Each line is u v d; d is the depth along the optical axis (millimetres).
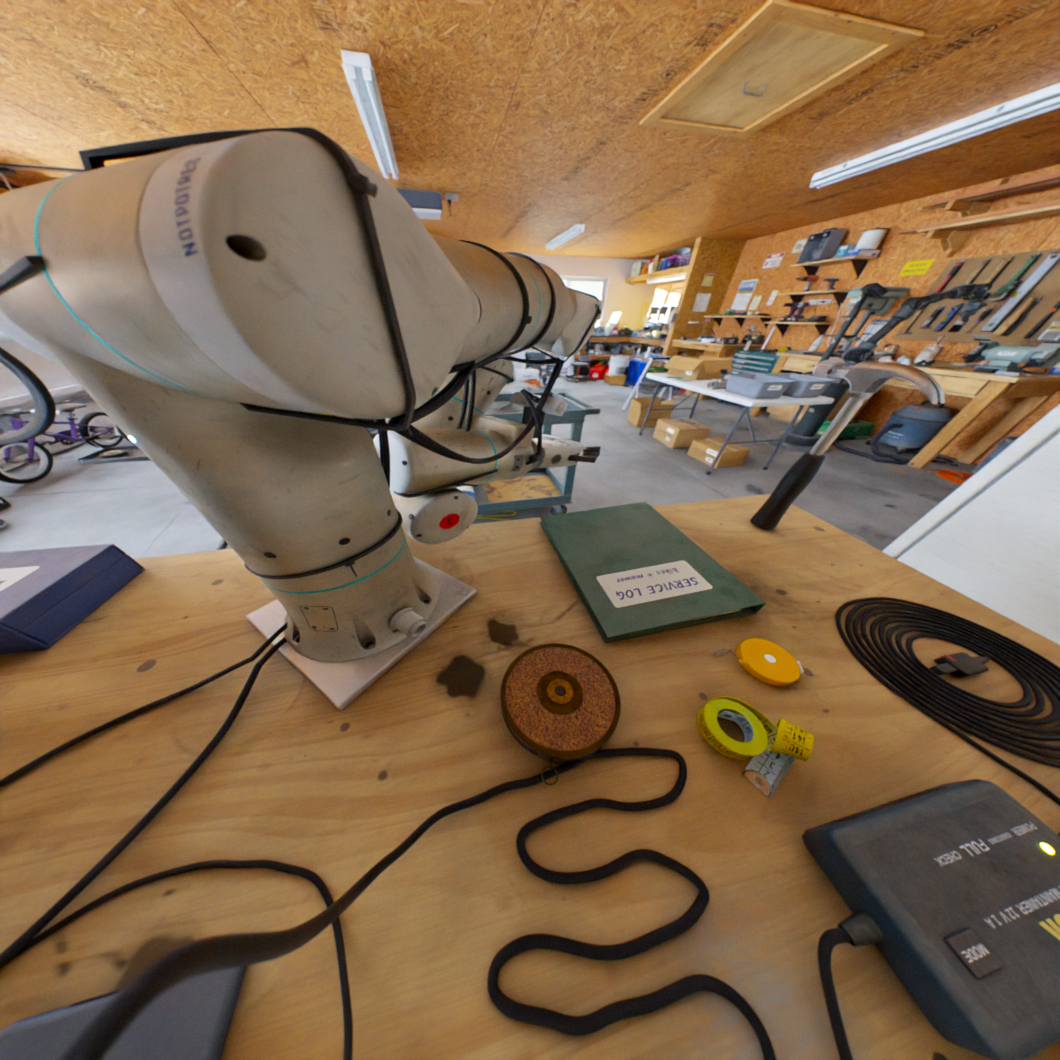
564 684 283
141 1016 155
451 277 162
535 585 420
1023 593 1158
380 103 1574
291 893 194
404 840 194
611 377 5642
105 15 1175
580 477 2394
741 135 1857
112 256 100
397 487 356
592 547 465
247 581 420
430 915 188
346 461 219
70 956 174
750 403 1982
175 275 94
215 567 442
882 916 170
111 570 396
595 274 5872
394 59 1360
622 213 3310
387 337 138
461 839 215
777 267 4011
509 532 522
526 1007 161
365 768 248
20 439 1348
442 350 172
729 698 284
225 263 89
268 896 193
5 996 164
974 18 1143
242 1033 156
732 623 371
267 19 1183
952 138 1751
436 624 354
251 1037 155
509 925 185
